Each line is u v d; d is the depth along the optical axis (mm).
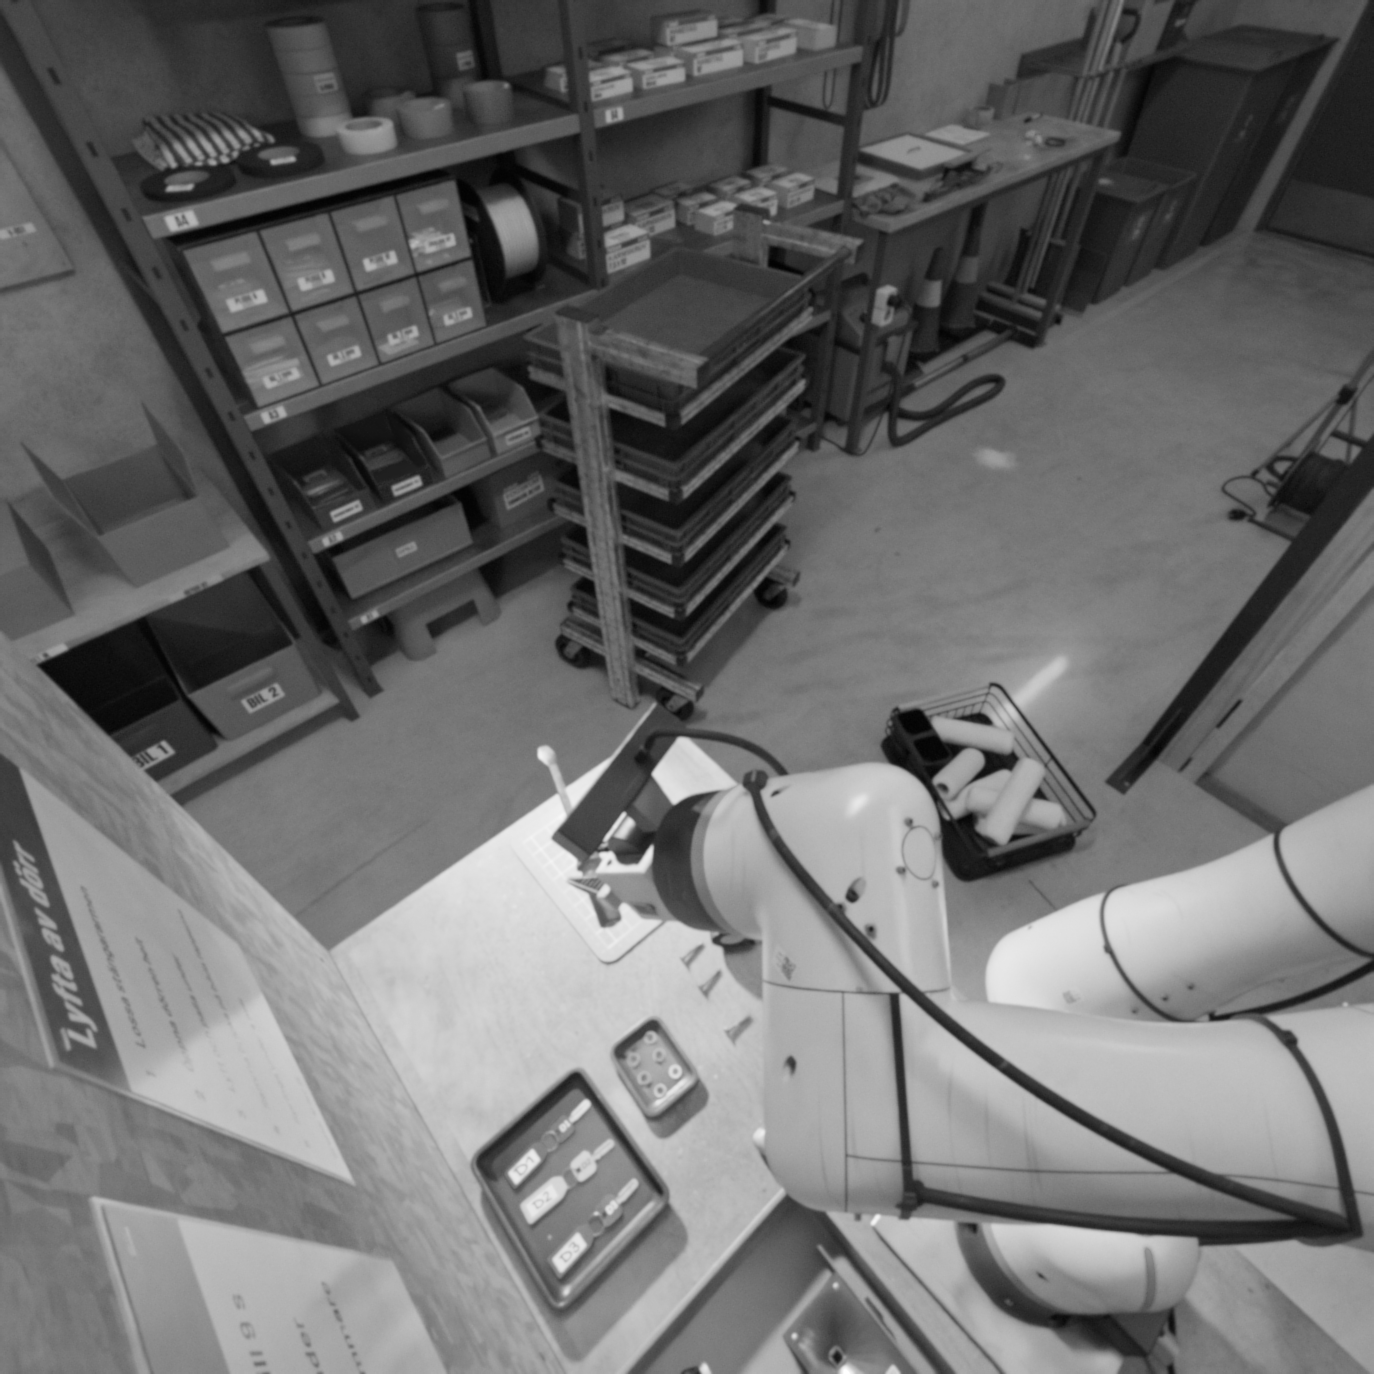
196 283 1509
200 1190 306
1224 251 4590
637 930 1004
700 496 1979
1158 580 2719
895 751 2251
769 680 2438
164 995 391
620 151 2390
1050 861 2018
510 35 2006
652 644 2139
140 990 368
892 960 386
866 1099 369
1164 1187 351
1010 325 3843
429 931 1010
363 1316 372
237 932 620
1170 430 3341
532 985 963
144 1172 276
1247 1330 741
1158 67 3941
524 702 2392
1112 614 2611
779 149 2787
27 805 380
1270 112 4089
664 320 1823
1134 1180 351
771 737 2292
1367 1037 365
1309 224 4620
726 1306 755
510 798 2165
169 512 1734
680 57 2025
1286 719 1919
